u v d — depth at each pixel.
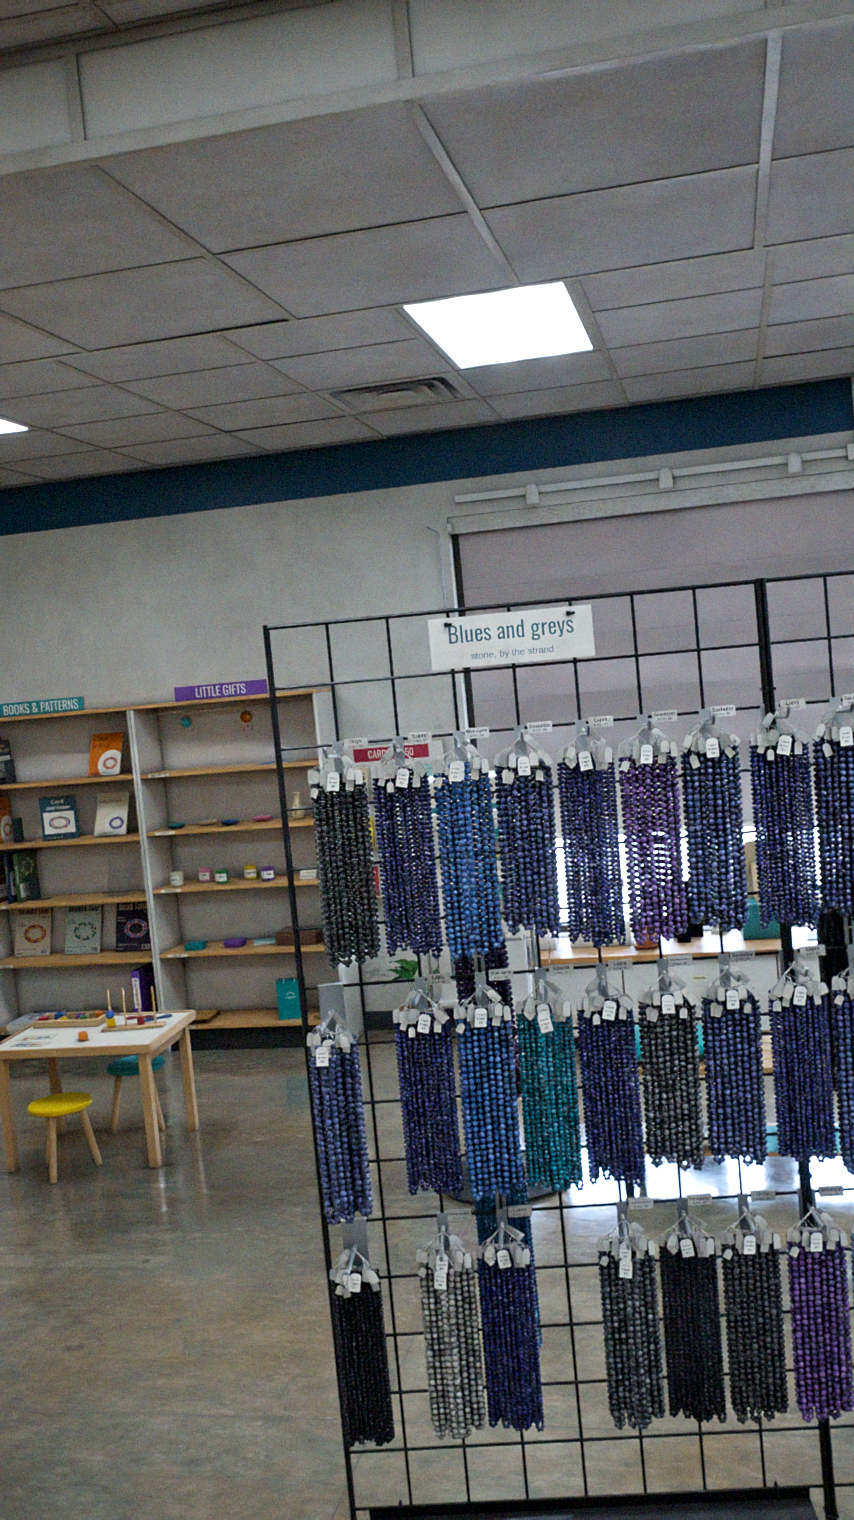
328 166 2.658
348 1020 6.920
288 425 6.335
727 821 1.640
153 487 7.222
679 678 6.761
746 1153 1.690
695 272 4.390
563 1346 3.700
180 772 6.986
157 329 3.720
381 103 2.384
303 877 6.979
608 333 5.129
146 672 7.318
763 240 3.401
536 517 6.804
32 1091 6.648
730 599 6.679
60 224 2.843
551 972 1.702
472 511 6.867
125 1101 6.338
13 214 2.762
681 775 1.651
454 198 2.907
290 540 7.084
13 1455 3.414
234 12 2.427
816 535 6.570
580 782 1.651
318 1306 4.071
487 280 3.538
